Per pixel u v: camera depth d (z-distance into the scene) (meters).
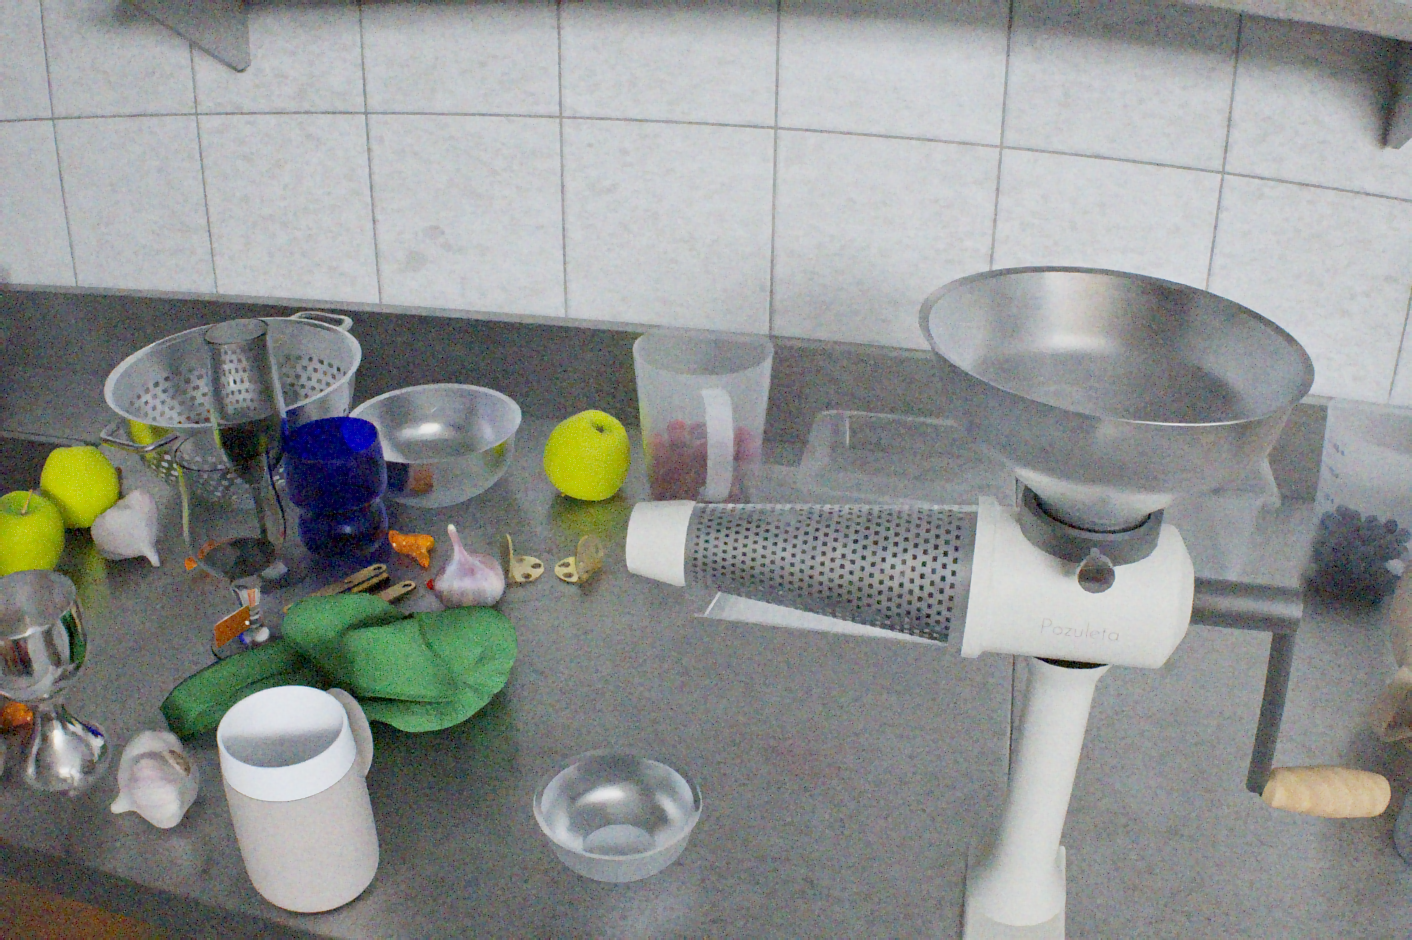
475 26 1.160
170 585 1.035
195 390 1.374
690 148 1.176
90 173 1.315
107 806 0.797
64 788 0.806
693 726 0.896
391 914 0.733
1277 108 1.041
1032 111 1.094
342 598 0.909
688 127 1.167
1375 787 0.647
